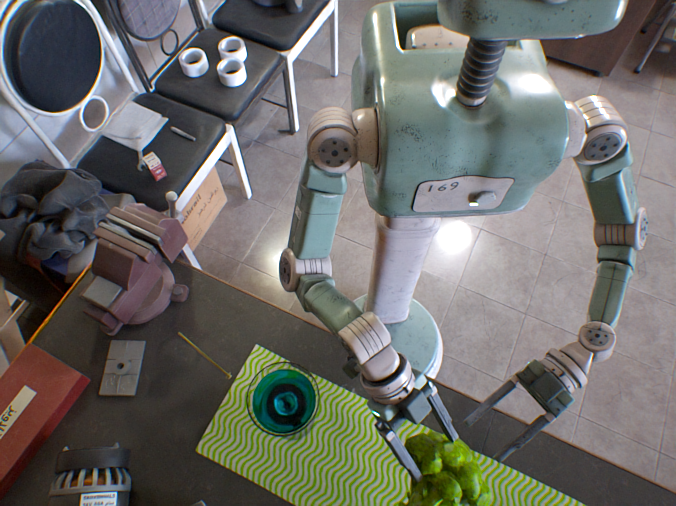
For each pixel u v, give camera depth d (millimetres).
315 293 714
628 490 857
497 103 627
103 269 933
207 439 904
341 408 927
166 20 1799
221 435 907
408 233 1154
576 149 652
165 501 858
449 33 724
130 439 907
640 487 859
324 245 745
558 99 626
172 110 1767
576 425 1726
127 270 917
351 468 879
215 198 2065
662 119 2368
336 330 641
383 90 643
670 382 1789
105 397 942
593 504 848
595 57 2392
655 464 1663
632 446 1690
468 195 707
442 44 713
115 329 993
